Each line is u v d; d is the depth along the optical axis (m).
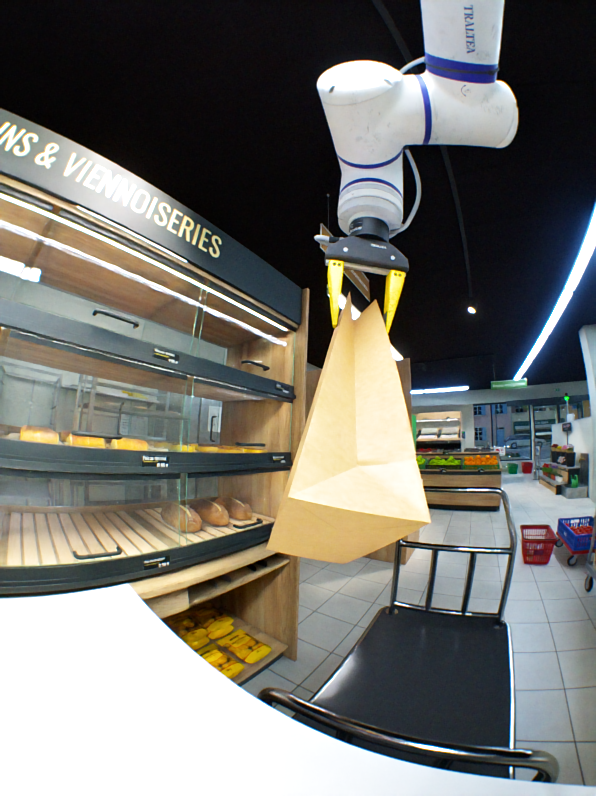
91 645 0.215
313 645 1.080
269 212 1.927
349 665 0.686
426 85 0.171
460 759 0.108
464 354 5.113
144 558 0.581
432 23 0.092
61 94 0.550
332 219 1.995
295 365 1.253
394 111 0.203
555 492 3.686
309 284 3.036
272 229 2.132
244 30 0.545
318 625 1.269
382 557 2.204
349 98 0.189
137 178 0.585
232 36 0.570
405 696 0.494
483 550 0.888
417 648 0.739
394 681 0.576
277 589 1.085
